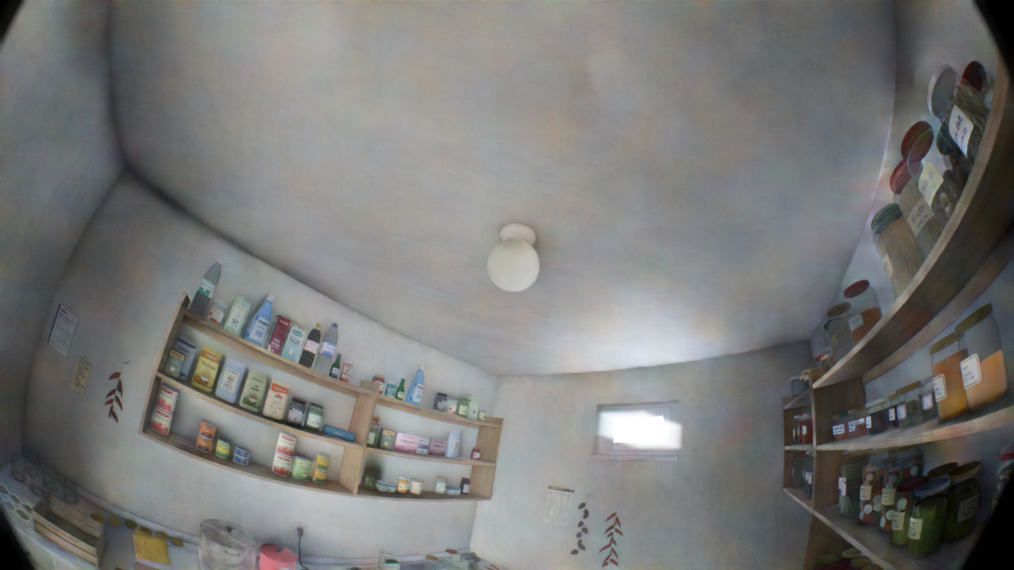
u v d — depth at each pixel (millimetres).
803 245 686
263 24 387
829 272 747
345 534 1318
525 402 2439
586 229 857
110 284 685
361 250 1157
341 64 498
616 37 401
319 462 1310
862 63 211
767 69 345
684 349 1581
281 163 768
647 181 665
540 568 1560
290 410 1293
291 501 1170
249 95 547
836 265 704
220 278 1213
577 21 391
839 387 634
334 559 1177
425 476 1901
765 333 1265
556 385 2342
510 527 1888
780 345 1379
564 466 1941
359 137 674
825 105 335
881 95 227
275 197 920
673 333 1400
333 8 386
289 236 1148
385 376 1901
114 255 716
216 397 979
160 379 820
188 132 635
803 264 758
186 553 515
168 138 647
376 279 1368
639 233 829
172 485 692
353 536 1349
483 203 833
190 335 1025
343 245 1145
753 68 357
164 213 973
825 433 602
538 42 439
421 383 1997
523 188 762
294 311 1529
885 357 407
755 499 1042
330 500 1346
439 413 1883
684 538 1176
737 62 362
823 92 316
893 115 232
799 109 375
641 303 1181
